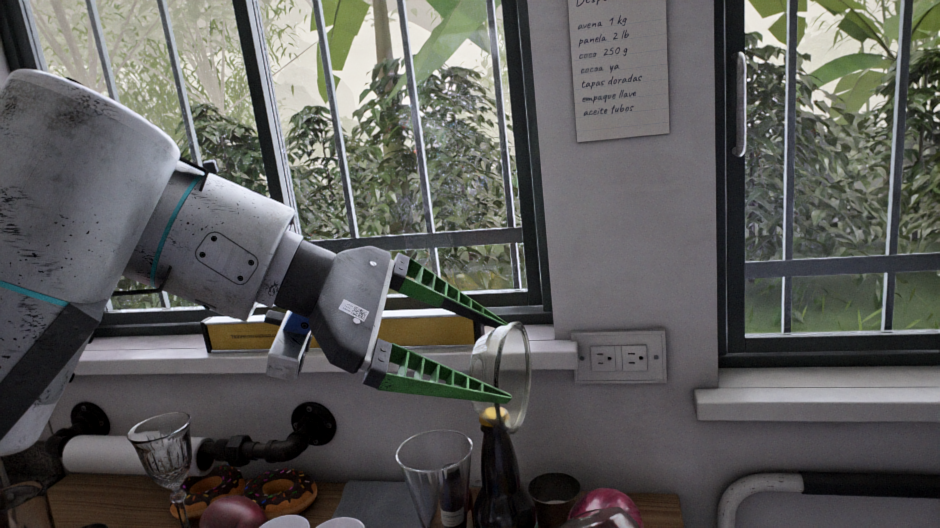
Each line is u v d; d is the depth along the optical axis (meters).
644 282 0.772
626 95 0.714
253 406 0.953
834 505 0.797
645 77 0.704
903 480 0.749
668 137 0.720
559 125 0.742
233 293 0.458
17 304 0.333
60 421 1.048
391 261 0.577
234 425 0.971
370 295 0.512
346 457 0.941
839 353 0.806
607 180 0.748
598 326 0.800
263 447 0.865
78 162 0.345
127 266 0.449
